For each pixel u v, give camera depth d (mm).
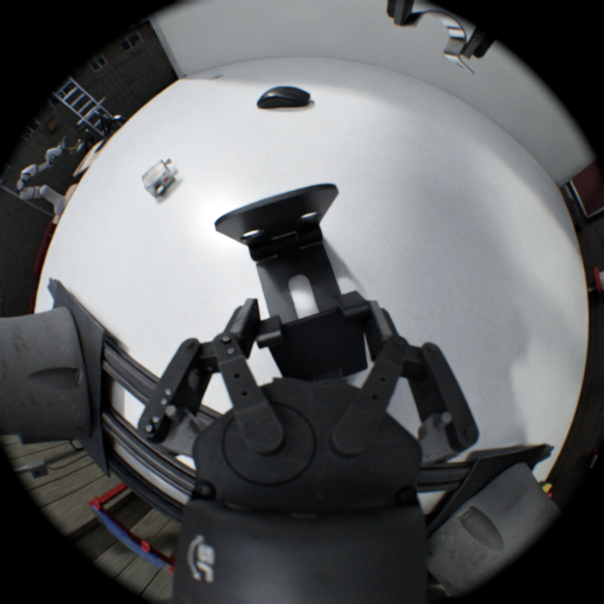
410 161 210
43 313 116
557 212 190
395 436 55
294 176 211
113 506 328
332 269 190
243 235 130
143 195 227
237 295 195
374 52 227
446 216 196
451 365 175
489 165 209
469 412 55
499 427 154
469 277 185
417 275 189
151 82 1159
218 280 198
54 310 141
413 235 195
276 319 128
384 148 214
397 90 249
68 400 113
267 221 116
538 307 171
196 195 216
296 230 176
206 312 195
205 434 56
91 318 166
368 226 198
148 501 134
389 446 53
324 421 63
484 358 172
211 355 94
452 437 51
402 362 82
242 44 237
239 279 197
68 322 153
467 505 102
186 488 143
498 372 167
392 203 201
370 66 284
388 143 216
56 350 115
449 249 191
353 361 159
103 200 243
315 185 84
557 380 144
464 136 222
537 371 157
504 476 98
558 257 176
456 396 63
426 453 52
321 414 66
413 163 209
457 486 123
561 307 163
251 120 236
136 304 201
